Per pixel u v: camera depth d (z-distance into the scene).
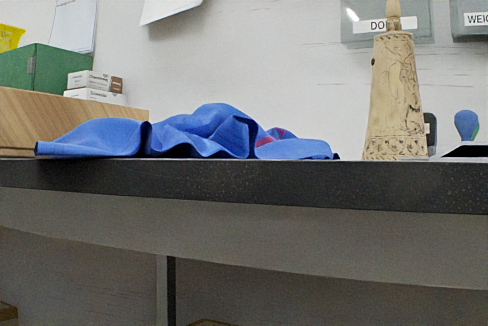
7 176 0.369
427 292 0.832
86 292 1.259
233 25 1.033
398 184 0.219
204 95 1.068
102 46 1.232
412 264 0.248
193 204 0.316
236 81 1.028
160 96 1.129
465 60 0.800
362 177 0.227
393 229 0.253
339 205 0.233
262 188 0.253
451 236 0.238
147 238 0.336
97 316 1.239
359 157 0.898
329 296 0.924
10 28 1.252
